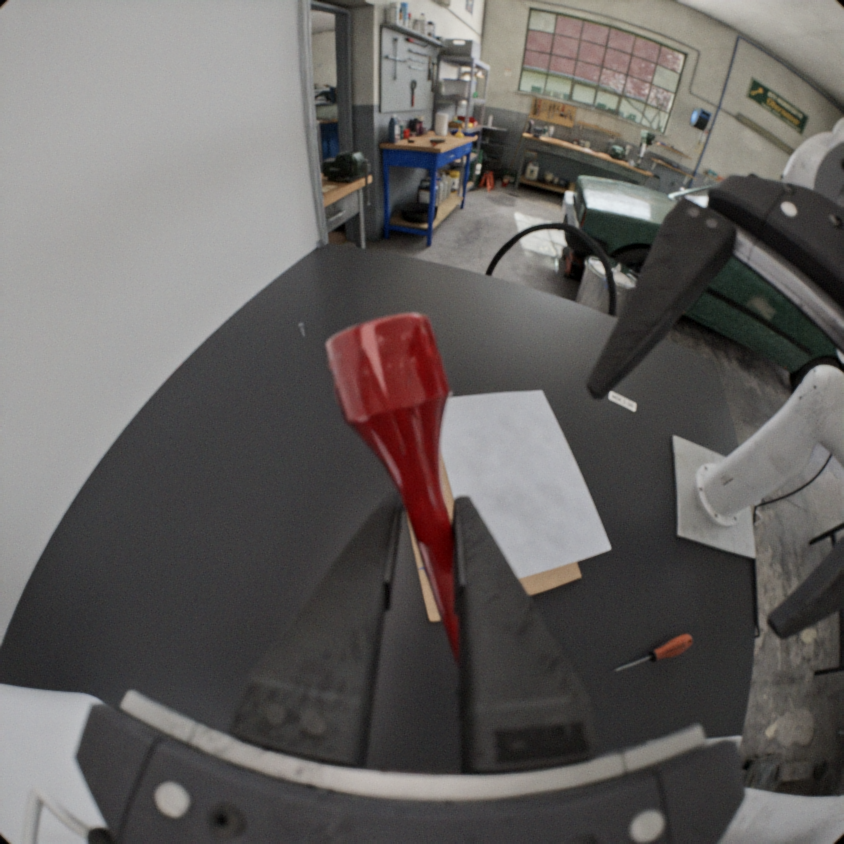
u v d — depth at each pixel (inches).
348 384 3.19
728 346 90.10
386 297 28.34
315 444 19.19
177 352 22.08
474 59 81.51
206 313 23.64
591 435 20.56
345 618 2.43
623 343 3.50
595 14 76.53
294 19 13.90
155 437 18.64
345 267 31.50
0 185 4.80
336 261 32.29
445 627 3.86
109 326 15.43
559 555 15.71
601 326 28.07
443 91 104.01
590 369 24.35
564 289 96.46
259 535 15.70
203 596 13.40
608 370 3.59
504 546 16.00
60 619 10.38
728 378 78.93
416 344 3.17
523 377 23.29
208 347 23.95
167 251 17.64
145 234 15.33
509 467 18.69
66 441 14.11
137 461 17.44
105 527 14.50
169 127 12.50
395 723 10.89
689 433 21.13
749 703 28.24
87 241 11.60
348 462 18.62
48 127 5.51
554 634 13.44
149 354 19.47
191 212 17.98
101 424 16.77
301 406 20.80
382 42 54.50
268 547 15.38
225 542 15.25
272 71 16.35
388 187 94.47
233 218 21.98
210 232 20.51
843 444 7.97
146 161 12.56
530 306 28.87
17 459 10.51
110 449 17.71
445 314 27.19
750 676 10.28
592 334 27.15
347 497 17.37
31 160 5.74
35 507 11.97
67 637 9.92
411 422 3.21
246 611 13.32
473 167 150.12
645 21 67.46
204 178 17.44
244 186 21.29
